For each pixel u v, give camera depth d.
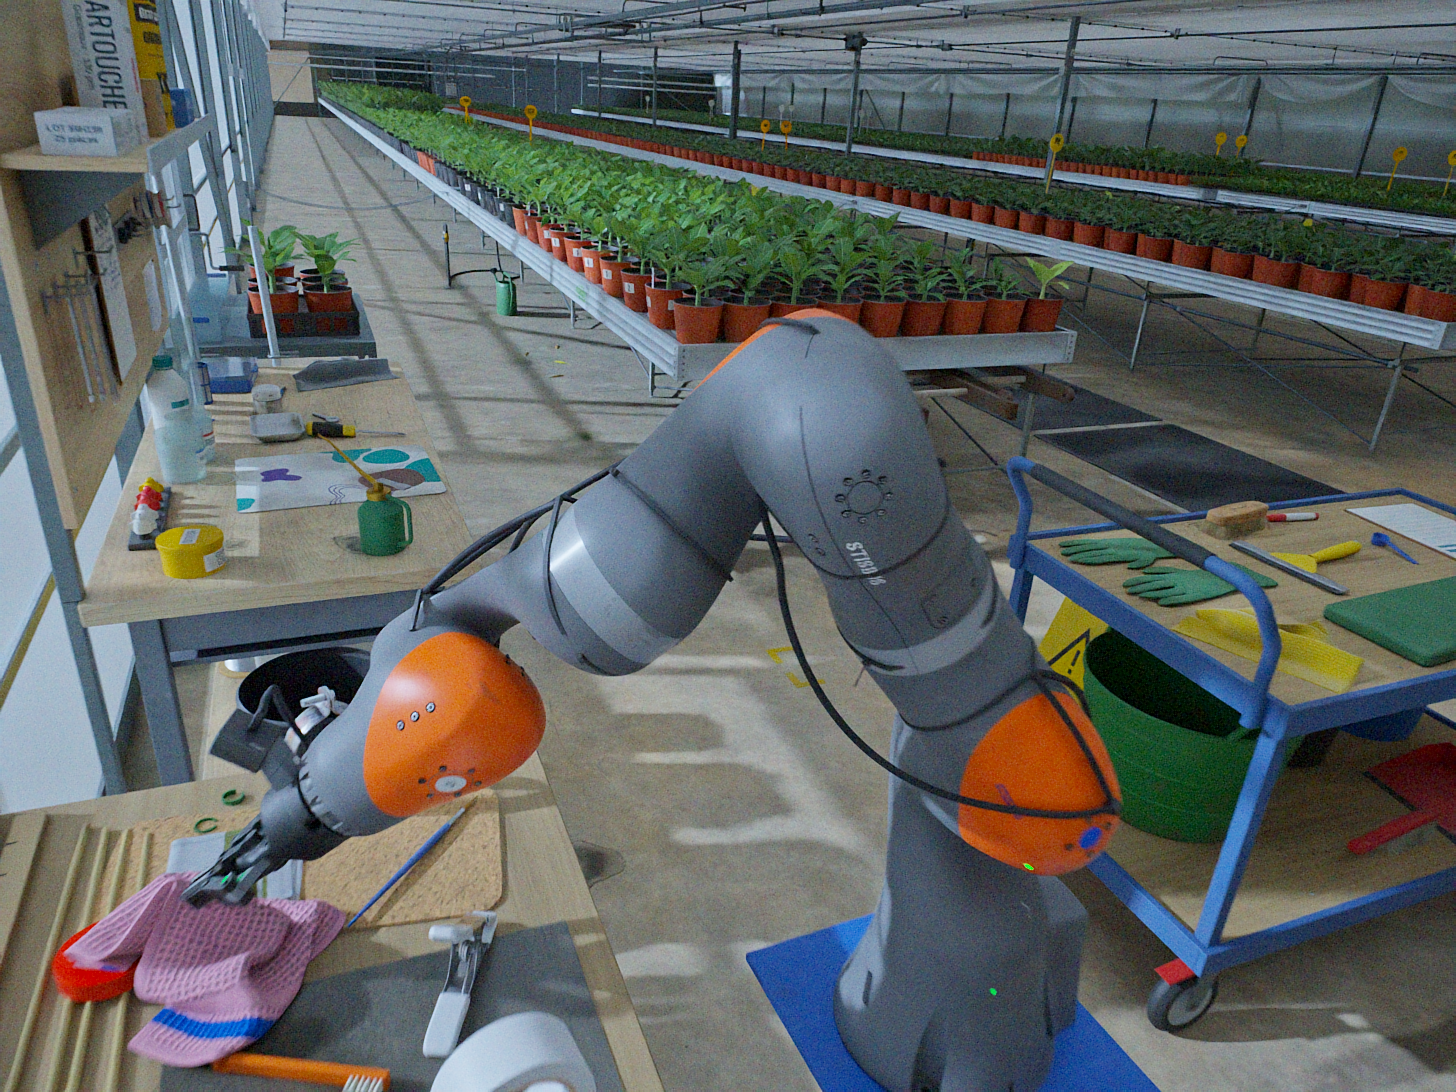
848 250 4.083
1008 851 0.881
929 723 0.840
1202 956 1.736
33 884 1.014
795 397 0.655
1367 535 2.246
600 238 4.524
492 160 8.442
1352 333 9.018
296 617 1.666
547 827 1.135
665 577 0.717
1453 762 2.286
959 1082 1.003
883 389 0.651
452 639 0.808
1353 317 5.437
